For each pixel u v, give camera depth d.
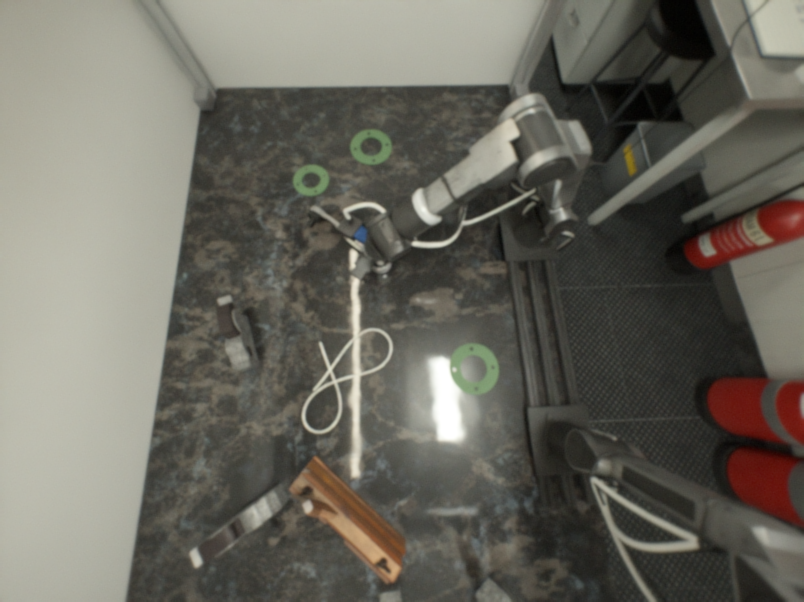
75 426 0.486
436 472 0.632
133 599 0.565
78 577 0.484
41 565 0.435
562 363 0.681
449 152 0.833
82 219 0.510
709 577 1.208
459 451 0.643
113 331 0.558
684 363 1.421
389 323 0.708
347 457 0.634
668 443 1.330
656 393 1.382
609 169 1.590
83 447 0.498
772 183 1.295
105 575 0.528
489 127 0.858
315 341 0.693
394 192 0.797
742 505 0.312
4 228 0.407
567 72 1.699
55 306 0.464
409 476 0.628
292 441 0.639
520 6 0.707
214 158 0.808
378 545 0.533
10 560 0.402
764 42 0.868
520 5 0.705
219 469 0.622
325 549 0.592
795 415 1.038
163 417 0.644
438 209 0.442
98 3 0.556
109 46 0.575
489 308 0.724
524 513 0.617
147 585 0.571
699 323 1.472
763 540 0.269
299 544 0.593
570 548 0.604
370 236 0.553
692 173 1.361
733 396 1.233
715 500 0.313
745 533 0.280
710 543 1.238
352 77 0.855
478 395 0.673
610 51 1.580
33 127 0.445
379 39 0.761
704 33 1.171
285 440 0.639
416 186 0.803
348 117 0.854
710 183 1.541
